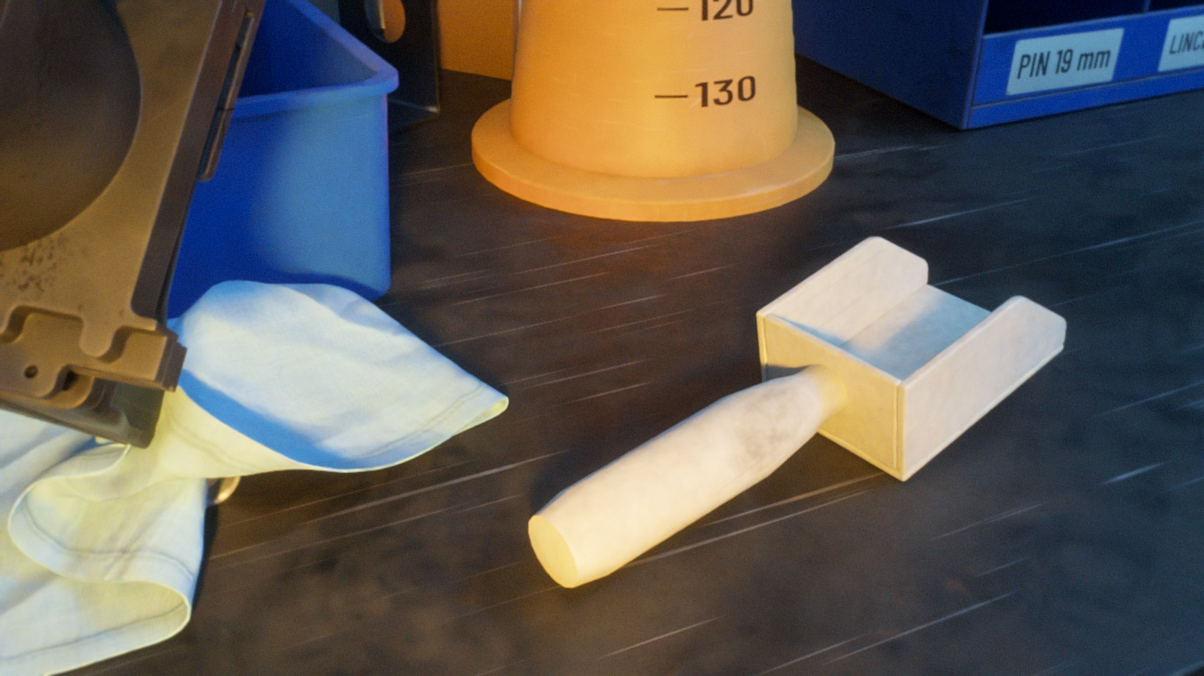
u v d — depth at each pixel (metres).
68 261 0.211
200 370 0.317
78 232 0.212
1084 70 0.612
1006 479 0.337
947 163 0.557
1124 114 0.623
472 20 0.656
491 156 0.532
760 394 0.320
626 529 0.286
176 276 0.382
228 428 0.287
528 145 0.530
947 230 0.489
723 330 0.413
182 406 0.291
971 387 0.339
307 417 0.331
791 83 0.531
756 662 0.274
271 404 0.325
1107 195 0.524
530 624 0.284
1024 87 0.599
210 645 0.277
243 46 0.241
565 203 0.501
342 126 0.384
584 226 0.489
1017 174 0.545
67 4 0.191
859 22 0.650
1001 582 0.299
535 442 0.351
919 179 0.539
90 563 0.293
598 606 0.290
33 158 0.192
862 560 0.306
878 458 0.338
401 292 0.436
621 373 0.387
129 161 0.215
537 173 0.512
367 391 0.351
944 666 0.273
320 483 0.333
